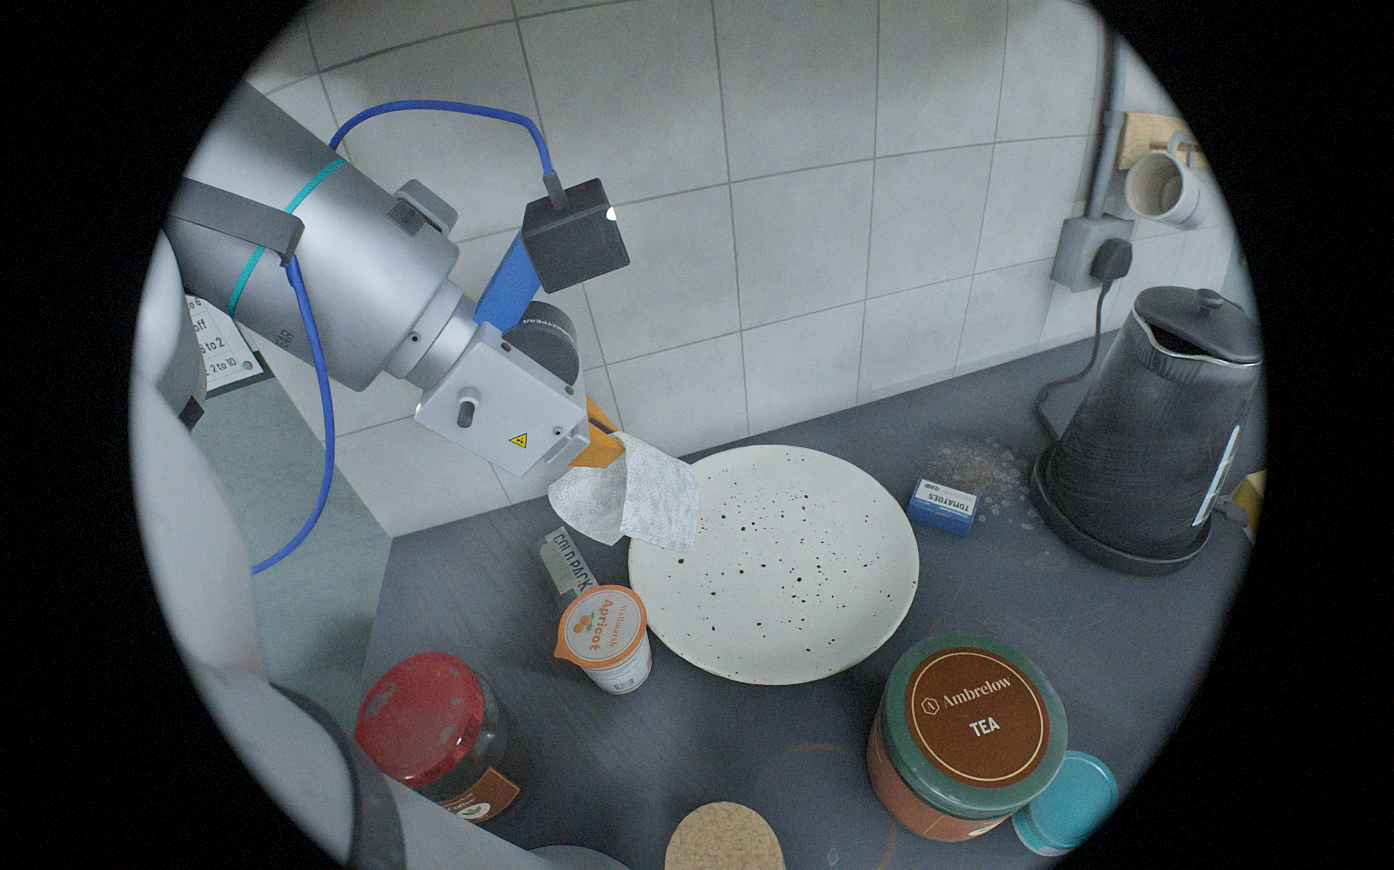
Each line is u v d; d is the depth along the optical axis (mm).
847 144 445
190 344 199
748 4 359
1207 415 318
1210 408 314
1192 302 339
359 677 701
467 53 328
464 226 397
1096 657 353
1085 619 379
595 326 481
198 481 76
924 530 478
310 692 694
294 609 590
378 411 466
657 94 381
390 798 105
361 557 573
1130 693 324
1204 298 312
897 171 474
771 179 446
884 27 392
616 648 351
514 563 508
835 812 305
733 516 511
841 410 641
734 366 554
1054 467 464
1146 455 360
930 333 607
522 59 341
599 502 373
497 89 348
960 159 483
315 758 86
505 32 328
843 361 594
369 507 524
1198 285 721
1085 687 337
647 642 384
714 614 426
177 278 162
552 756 355
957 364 652
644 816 317
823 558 459
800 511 506
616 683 371
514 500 575
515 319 271
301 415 444
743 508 518
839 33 387
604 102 374
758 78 393
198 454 78
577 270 242
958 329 617
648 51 361
